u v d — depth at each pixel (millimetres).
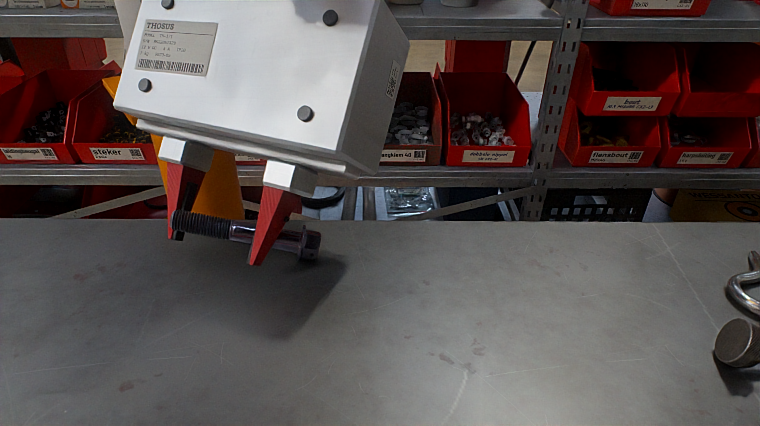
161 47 219
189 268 227
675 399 170
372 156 214
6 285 217
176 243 243
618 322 201
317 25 193
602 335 195
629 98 1196
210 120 205
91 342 190
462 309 206
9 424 161
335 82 187
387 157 1290
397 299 211
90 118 1335
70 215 1362
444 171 1294
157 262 231
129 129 1436
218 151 739
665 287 218
